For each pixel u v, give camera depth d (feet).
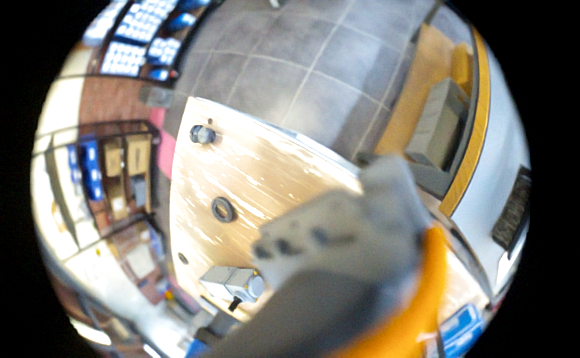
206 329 0.754
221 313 0.940
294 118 2.839
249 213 0.569
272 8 2.021
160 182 5.202
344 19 1.703
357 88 2.251
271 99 2.868
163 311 11.179
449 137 1.215
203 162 0.584
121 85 2.476
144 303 9.002
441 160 1.377
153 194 5.804
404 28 1.201
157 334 7.565
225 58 2.871
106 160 2.577
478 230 0.207
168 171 4.746
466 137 0.294
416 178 0.662
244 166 0.520
